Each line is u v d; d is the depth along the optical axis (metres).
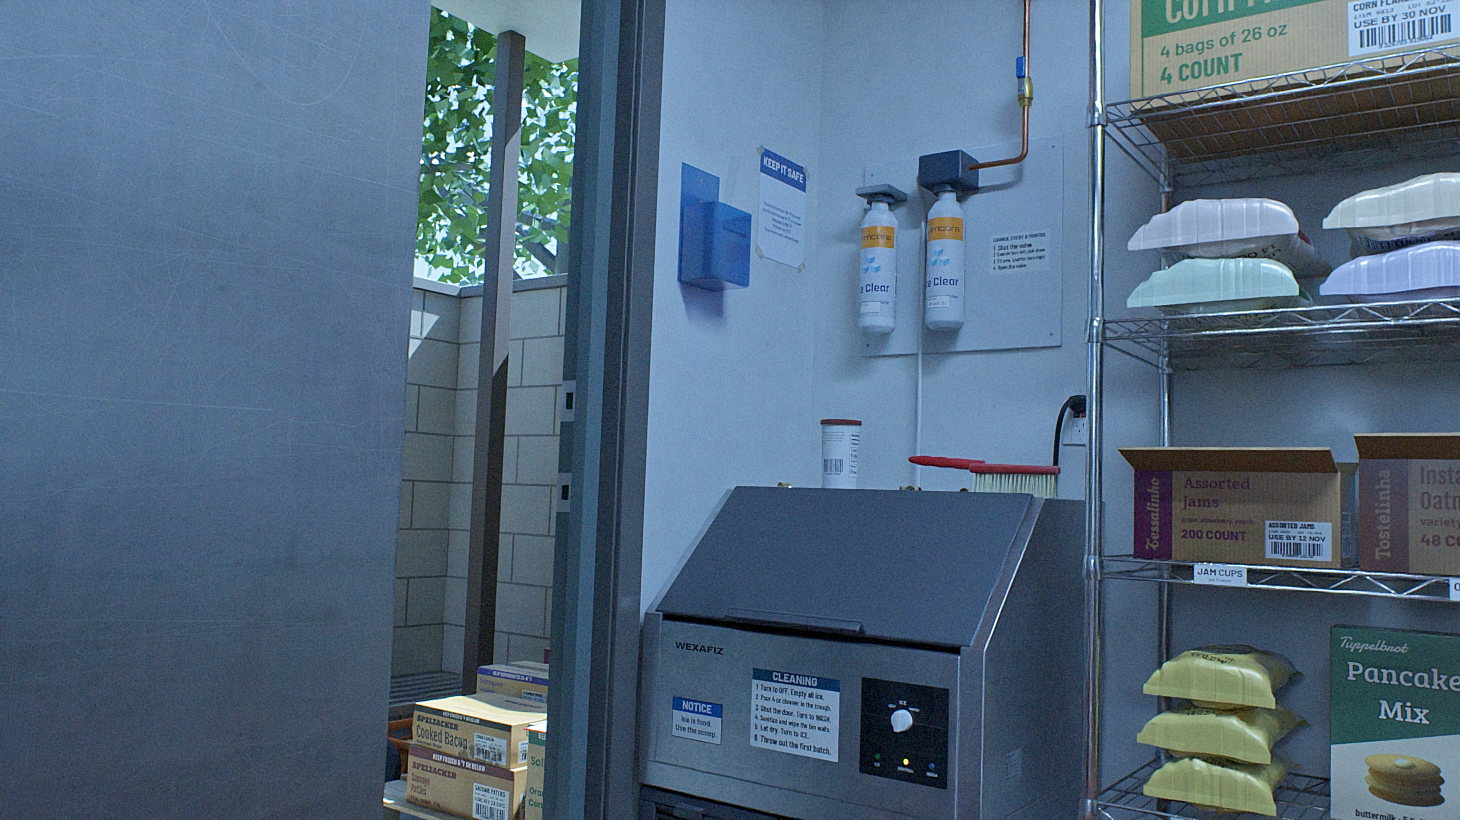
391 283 0.726
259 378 0.649
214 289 0.627
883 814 1.715
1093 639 1.696
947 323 2.289
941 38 2.455
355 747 0.697
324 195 0.686
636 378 2.048
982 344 2.326
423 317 4.650
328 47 0.690
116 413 0.582
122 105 0.587
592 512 2.026
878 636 1.749
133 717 0.586
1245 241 1.650
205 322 0.623
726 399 2.301
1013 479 2.041
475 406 4.708
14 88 0.544
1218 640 2.016
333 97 0.693
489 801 2.753
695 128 2.231
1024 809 1.761
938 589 1.777
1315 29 1.639
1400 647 1.585
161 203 0.603
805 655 1.822
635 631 2.034
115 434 0.581
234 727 0.632
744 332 2.358
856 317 2.522
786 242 2.495
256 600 0.645
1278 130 1.847
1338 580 1.910
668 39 2.165
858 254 2.533
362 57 0.710
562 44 4.400
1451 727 1.540
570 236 2.100
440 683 4.388
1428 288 1.506
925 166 2.334
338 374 0.692
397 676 4.510
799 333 2.537
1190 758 1.652
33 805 0.545
